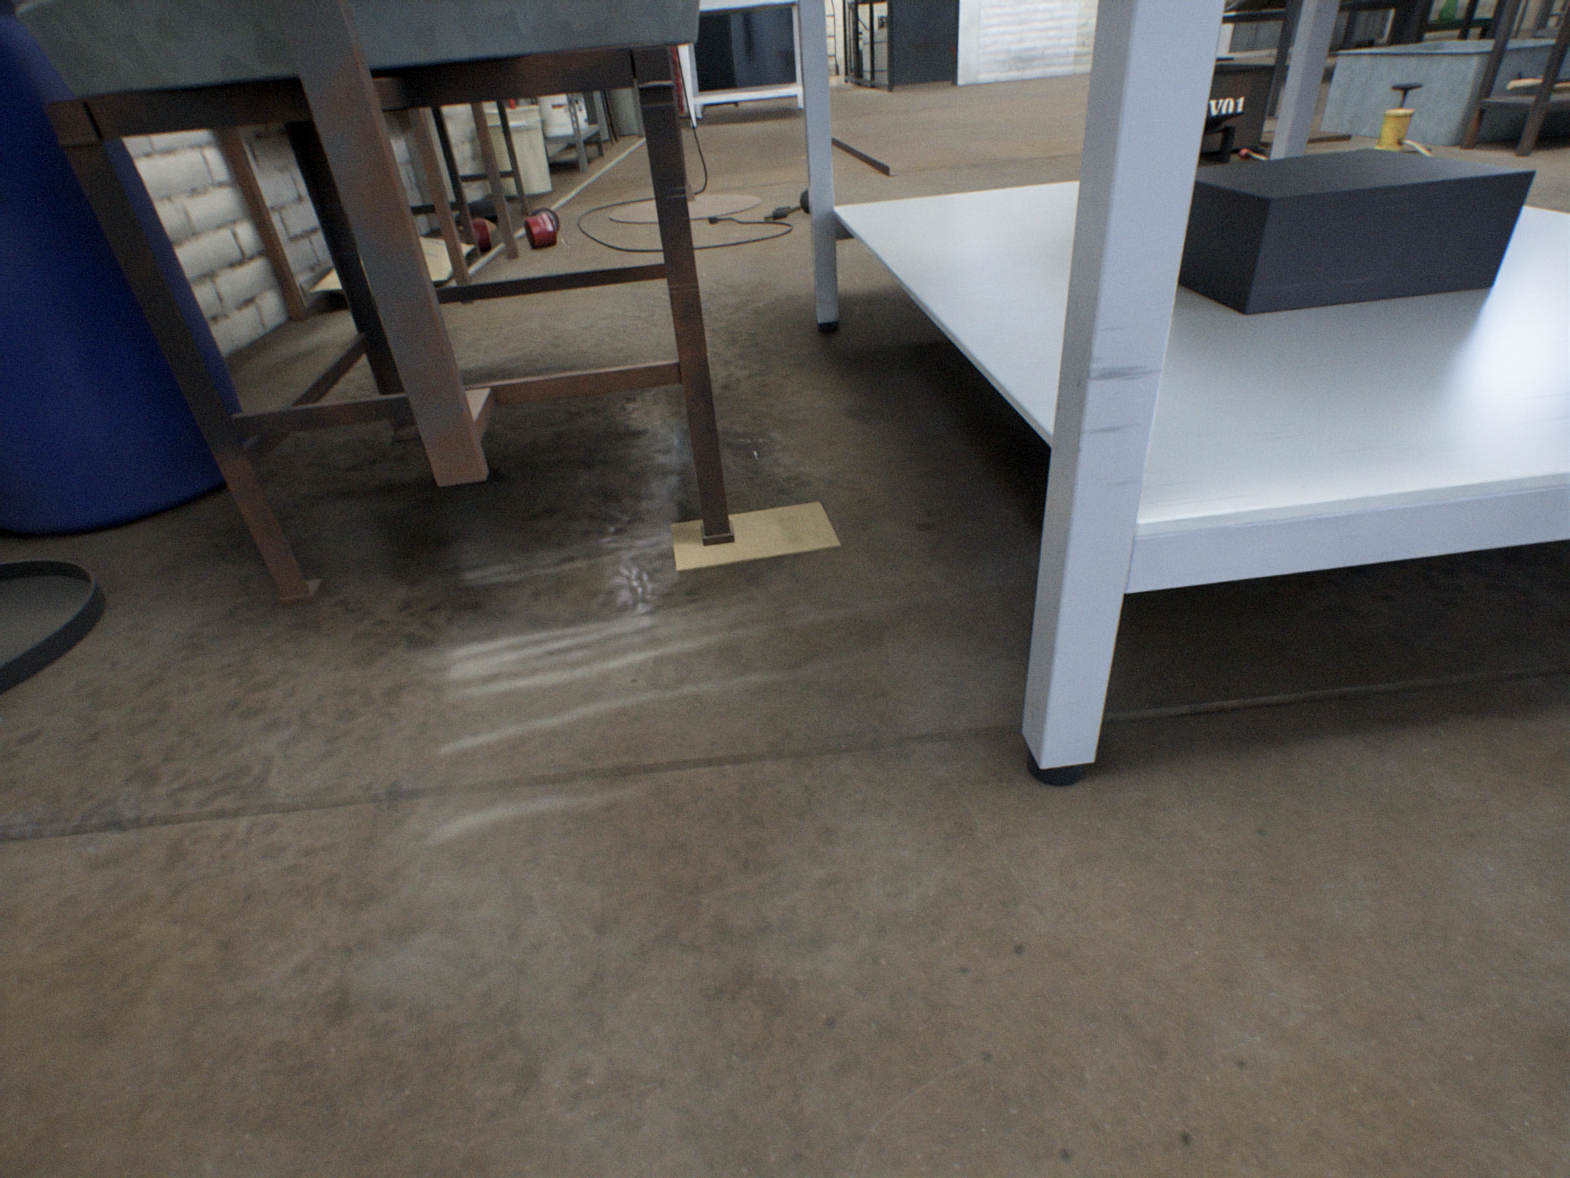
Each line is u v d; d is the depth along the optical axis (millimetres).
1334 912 555
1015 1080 484
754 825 660
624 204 3640
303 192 2434
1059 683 608
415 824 690
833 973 549
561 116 4769
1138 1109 465
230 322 2023
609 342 1846
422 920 610
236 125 748
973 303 1002
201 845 690
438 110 2617
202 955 601
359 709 825
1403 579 862
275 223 2269
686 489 1184
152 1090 521
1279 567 569
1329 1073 473
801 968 554
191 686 881
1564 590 824
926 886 599
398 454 1388
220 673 897
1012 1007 520
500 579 1015
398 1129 489
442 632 928
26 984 592
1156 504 556
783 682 806
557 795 705
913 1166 451
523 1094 500
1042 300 988
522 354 1823
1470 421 621
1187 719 718
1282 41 4143
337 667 888
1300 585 869
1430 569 873
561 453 1334
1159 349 477
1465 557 886
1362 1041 486
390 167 646
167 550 1157
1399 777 646
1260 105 3295
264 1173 475
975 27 9145
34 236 1046
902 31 9128
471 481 789
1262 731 699
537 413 1499
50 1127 507
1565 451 570
